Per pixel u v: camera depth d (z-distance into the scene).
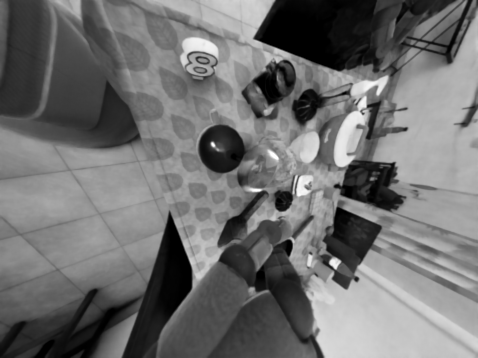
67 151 0.597
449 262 0.728
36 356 0.716
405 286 0.852
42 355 0.721
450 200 1.882
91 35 0.164
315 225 0.624
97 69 0.432
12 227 0.578
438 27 1.884
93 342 0.745
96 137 0.524
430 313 0.748
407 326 0.745
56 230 0.654
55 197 0.619
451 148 2.027
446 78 1.924
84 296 0.804
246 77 0.243
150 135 0.193
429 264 0.800
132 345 0.187
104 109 0.508
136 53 0.161
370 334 0.729
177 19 0.171
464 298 0.769
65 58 0.324
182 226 0.264
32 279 0.660
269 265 0.067
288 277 0.056
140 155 0.745
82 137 0.501
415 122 2.270
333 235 1.005
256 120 0.283
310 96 0.295
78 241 0.712
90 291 0.808
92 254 0.763
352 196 1.323
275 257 0.073
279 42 0.298
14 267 0.616
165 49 0.174
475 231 1.328
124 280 0.904
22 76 0.266
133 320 0.885
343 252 0.692
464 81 1.814
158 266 0.308
